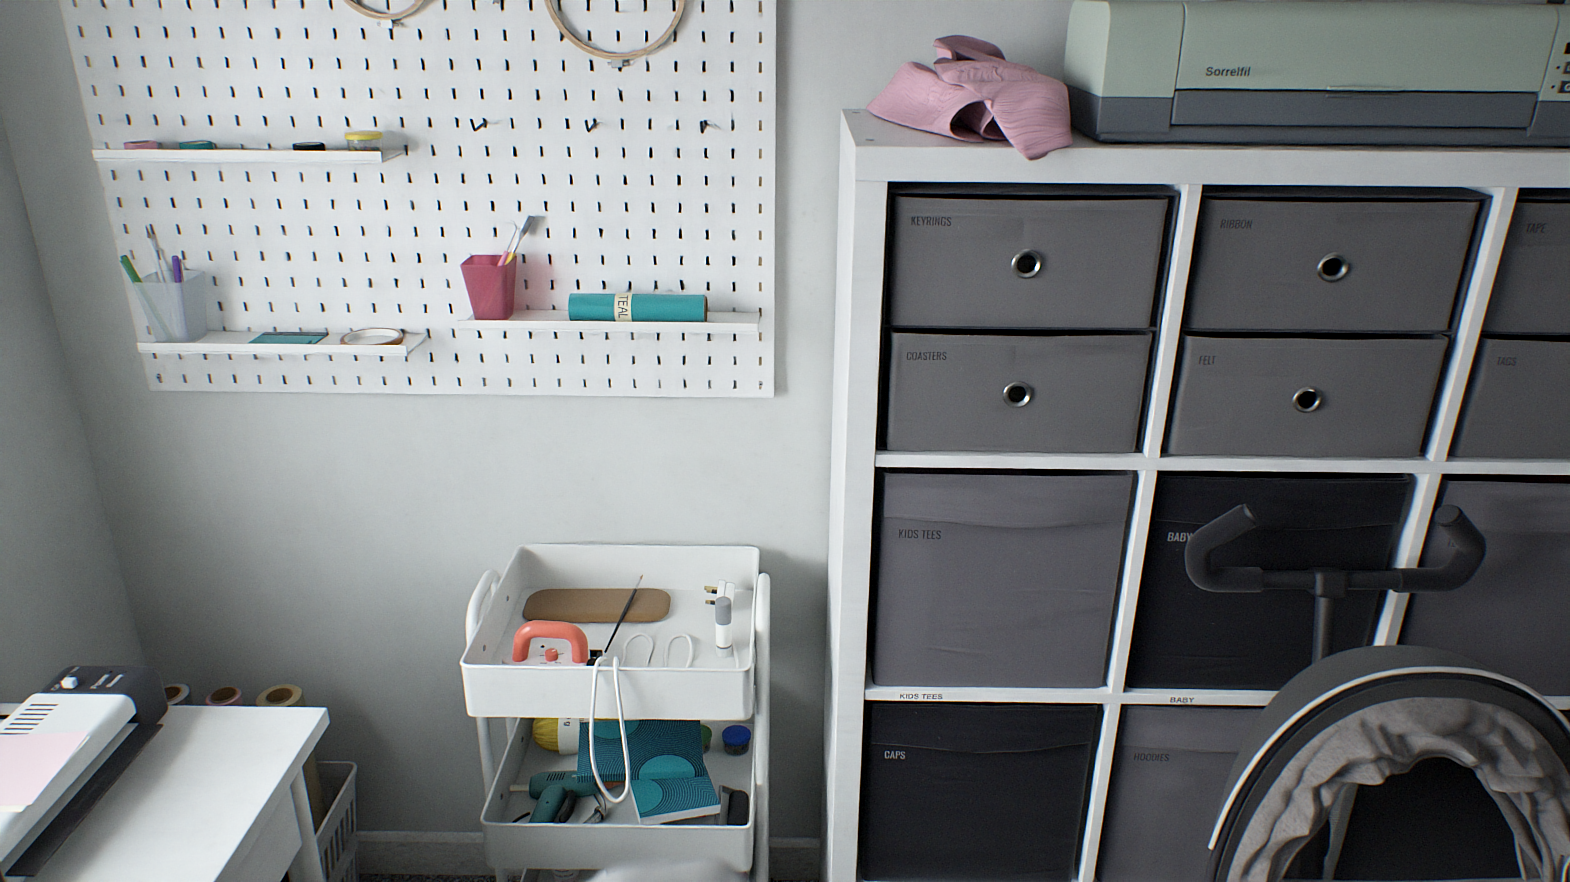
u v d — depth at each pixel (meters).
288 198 1.594
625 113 1.541
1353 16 1.143
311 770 1.863
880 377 1.298
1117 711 1.463
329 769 1.969
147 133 1.560
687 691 1.493
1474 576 1.382
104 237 1.643
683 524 1.820
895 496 1.349
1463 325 1.257
